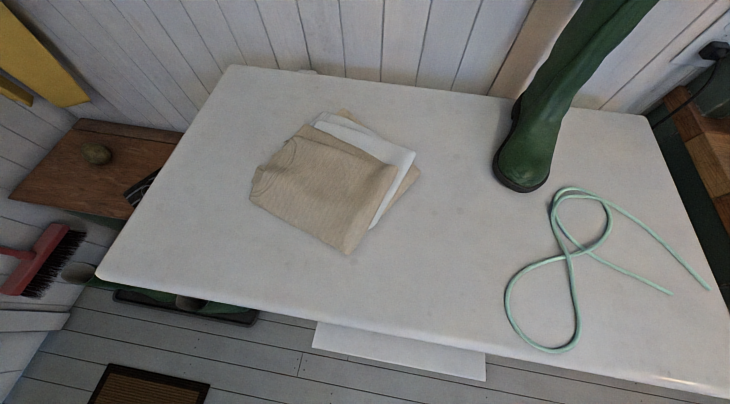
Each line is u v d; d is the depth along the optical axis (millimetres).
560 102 404
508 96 620
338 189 403
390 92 548
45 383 1001
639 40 470
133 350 1055
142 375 1012
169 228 404
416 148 482
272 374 1024
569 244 401
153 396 982
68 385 999
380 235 404
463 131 502
